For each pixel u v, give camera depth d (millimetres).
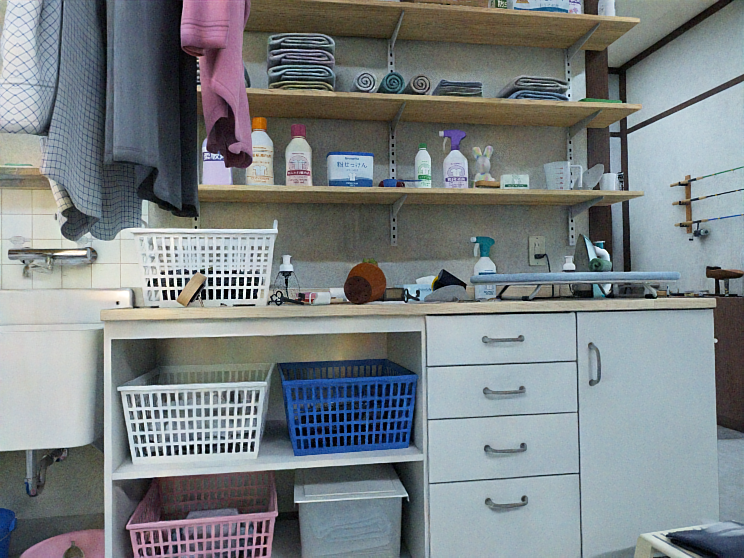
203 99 745
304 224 2122
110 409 1482
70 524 1965
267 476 2066
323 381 1601
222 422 1703
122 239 2018
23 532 1941
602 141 2316
